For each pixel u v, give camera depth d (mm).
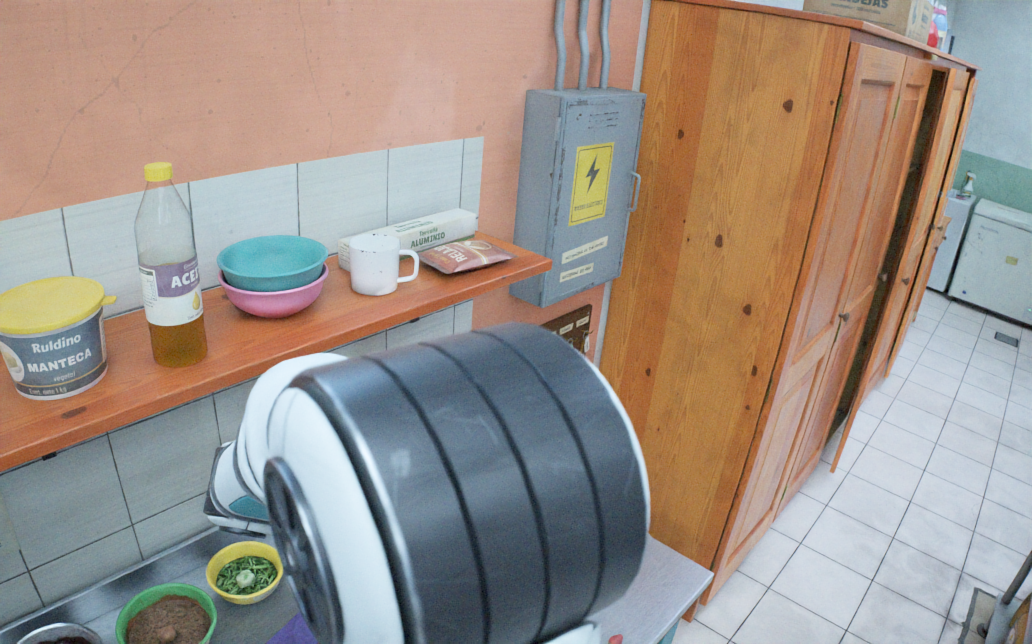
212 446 1192
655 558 1364
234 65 976
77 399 764
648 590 1282
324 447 162
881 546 2633
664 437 2106
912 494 2962
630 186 1758
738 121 1663
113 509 1067
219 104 982
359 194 1256
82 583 1055
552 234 1573
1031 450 3350
